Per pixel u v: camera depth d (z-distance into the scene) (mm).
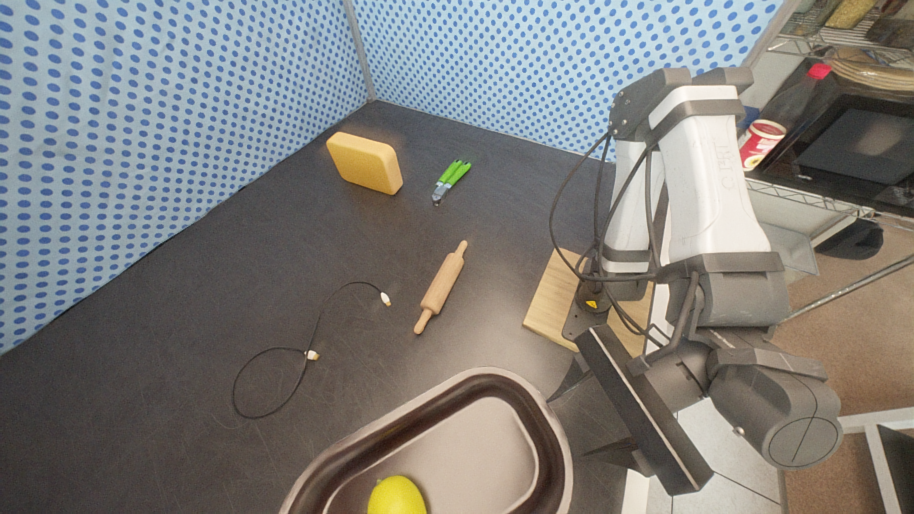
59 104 521
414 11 854
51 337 588
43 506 430
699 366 284
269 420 493
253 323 599
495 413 490
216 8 660
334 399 511
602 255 470
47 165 537
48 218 559
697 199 286
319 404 506
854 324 1339
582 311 575
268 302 628
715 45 612
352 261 689
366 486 435
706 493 993
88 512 426
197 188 759
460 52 878
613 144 858
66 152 549
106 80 560
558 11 698
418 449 462
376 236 734
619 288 465
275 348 563
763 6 545
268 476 447
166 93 642
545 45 762
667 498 987
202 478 447
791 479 1011
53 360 560
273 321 601
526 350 556
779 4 535
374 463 452
